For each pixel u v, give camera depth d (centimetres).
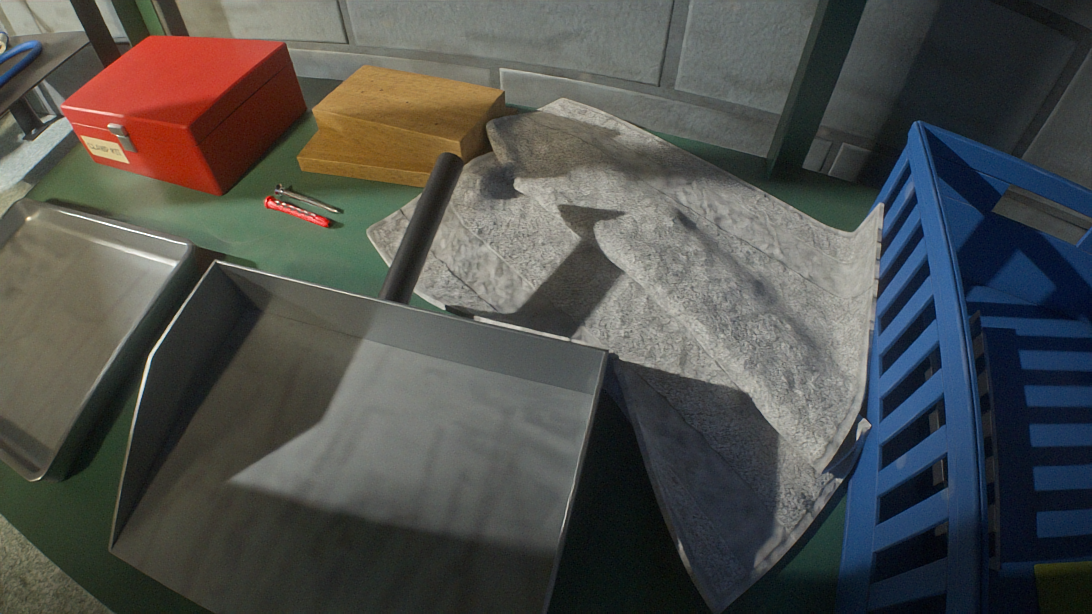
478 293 41.7
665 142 53.4
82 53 77.3
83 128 49.2
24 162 86.5
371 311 35.9
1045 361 37.4
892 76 45.1
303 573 29.5
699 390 37.0
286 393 36.9
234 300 39.7
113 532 29.3
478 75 61.7
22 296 42.0
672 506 30.0
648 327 40.1
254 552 30.0
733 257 43.7
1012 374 36.8
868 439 31.8
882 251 44.7
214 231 47.0
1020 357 37.7
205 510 31.4
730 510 31.9
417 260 36.8
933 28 39.9
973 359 22.5
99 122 47.0
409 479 33.4
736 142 57.9
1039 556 27.8
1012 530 29.2
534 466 34.0
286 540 30.7
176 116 43.7
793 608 28.4
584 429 35.6
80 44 62.7
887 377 31.7
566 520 27.1
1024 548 28.4
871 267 38.4
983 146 33.6
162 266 44.0
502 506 32.5
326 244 45.7
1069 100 38.0
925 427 33.5
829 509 31.9
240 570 29.3
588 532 31.7
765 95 52.2
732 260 43.1
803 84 42.0
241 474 33.1
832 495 32.5
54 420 34.4
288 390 37.0
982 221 38.0
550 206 45.8
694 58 51.7
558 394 37.1
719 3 46.3
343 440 34.9
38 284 42.9
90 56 77.4
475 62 60.4
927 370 35.1
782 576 29.6
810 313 40.8
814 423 32.9
